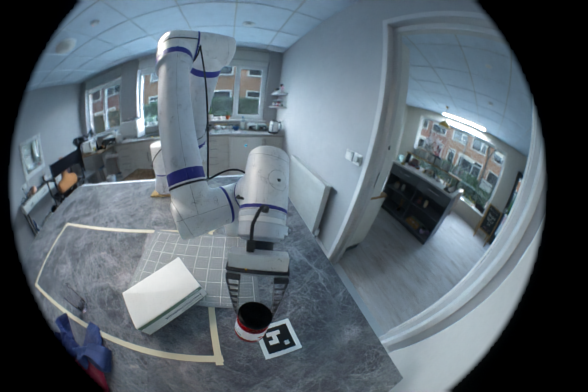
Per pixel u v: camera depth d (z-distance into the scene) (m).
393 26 0.461
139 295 0.214
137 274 0.320
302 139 1.939
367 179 1.012
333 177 1.372
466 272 0.840
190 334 0.227
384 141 0.854
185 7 0.671
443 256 1.281
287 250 0.555
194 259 0.452
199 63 0.401
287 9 0.940
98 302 0.147
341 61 1.033
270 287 0.411
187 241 0.515
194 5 0.686
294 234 0.636
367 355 0.187
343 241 1.300
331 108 1.301
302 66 1.724
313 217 1.560
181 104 0.301
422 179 1.648
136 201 0.651
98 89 1.351
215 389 0.102
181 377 0.102
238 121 2.816
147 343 0.146
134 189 0.745
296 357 0.215
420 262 1.301
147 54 1.500
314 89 1.536
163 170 0.703
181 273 0.311
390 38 0.528
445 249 1.392
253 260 0.205
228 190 0.370
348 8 0.691
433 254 1.368
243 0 0.764
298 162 1.862
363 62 0.814
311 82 1.574
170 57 0.269
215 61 0.419
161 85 0.278
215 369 0.157
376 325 0.760
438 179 1.596
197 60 0.381
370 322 0.801
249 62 2.397
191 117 0.331
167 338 0.190
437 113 2.741
